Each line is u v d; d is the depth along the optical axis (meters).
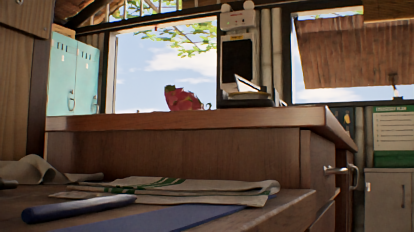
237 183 0.504
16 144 0.721
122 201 0.318
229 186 0.454
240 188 0.381
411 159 2.092
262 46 2.806
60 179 0.572
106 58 3.360
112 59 3.406
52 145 0.853
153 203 0.345
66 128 0.827
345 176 1.633
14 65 0.720
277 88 2.725
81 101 3.126
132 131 0.767
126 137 0.772
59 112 2.892
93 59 3.275
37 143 0.771
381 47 2.704
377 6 2.424
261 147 0.658
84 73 3.166
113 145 0.783
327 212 0.868
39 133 0.776
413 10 2.328
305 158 0.628
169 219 0.248
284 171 0.638
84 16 3.505
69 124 0.824
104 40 3.391
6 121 0.701
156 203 0.344
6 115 0.701
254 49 2.755
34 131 0.764
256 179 0.656
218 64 2.918
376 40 2.679
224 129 0.689
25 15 0.729
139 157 0.755
